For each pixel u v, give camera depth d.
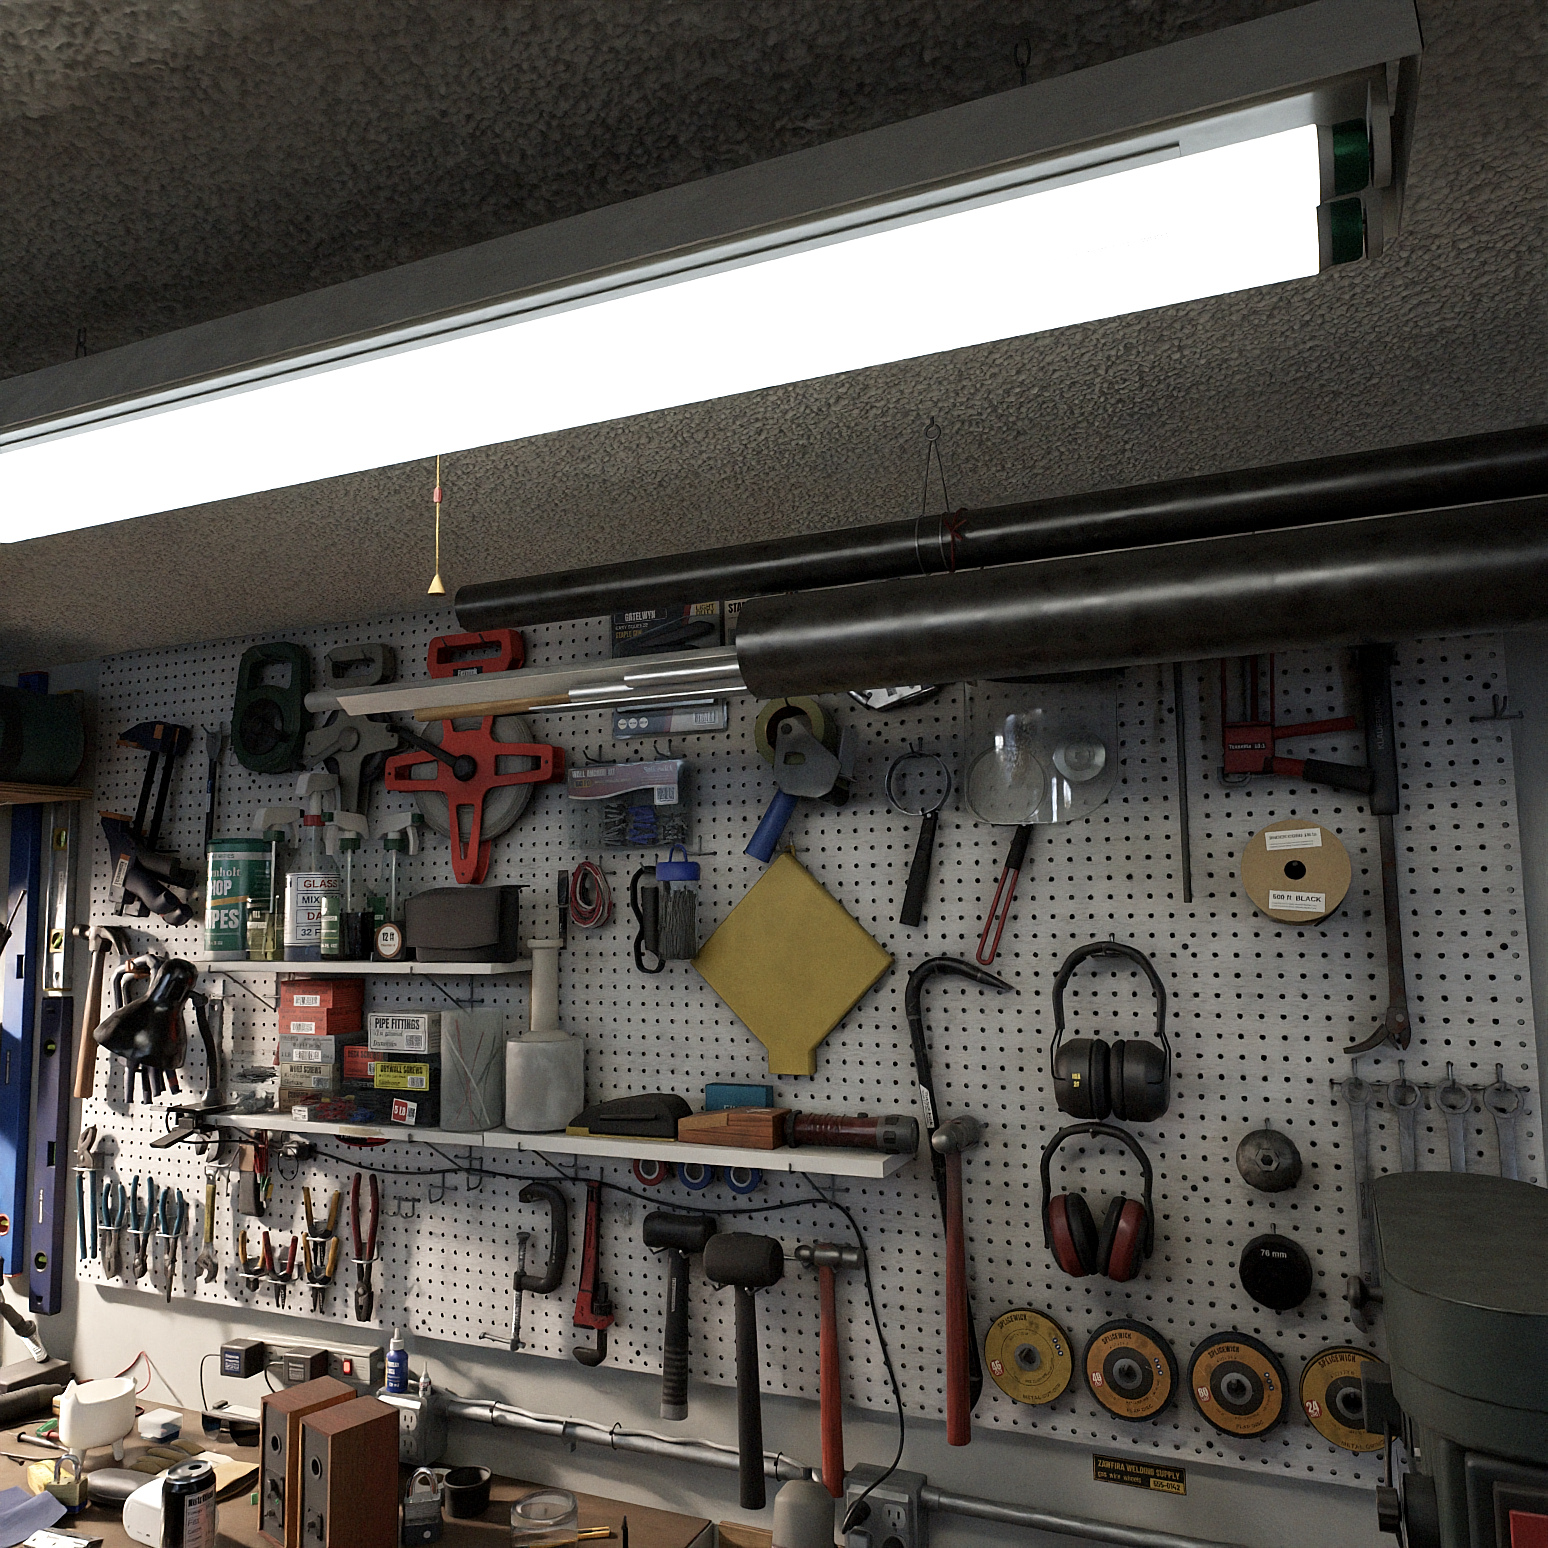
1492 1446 0.893
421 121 0.796
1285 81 0.587
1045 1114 1.604
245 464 1.003
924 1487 1.625
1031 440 1.374
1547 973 1.409
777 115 0.798
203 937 2.252
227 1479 1.886
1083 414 1.307
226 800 2.258
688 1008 1.831
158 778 2.337
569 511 1.598
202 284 1.002
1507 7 0.713
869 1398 1.673
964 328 0.764
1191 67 0.621
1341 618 1.085
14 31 0.710
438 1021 1.893
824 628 1.272
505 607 1.480
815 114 0.799
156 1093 2.183
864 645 1.257
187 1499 1.586
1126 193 0.644
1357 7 0.596
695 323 0.753
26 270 0.979
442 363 0.827
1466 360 1.183
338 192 0.876
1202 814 1.556
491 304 0.817
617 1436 1.811
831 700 1.779
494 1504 1.826
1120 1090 1.476
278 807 2.070
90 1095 2.303
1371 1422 1.275
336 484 1.477
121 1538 1.746
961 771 1.690
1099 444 1.395
